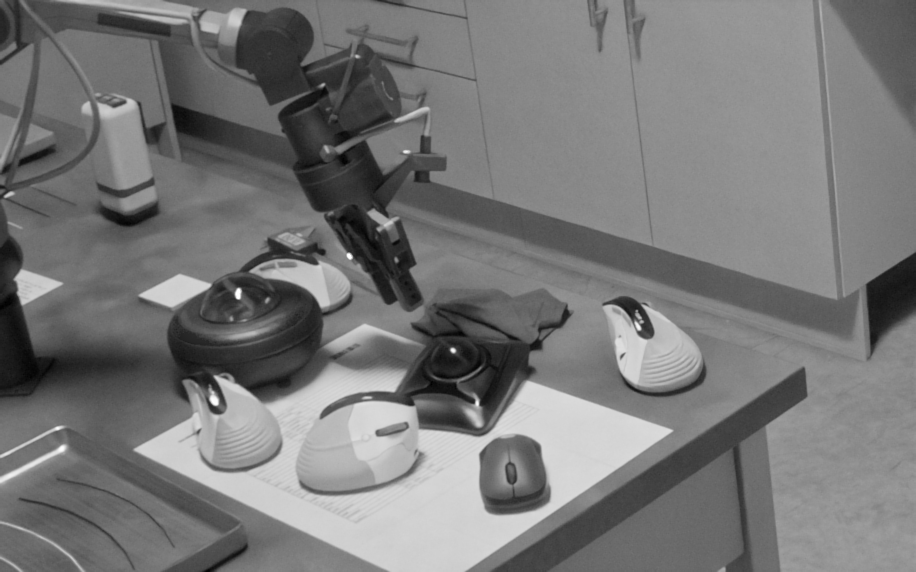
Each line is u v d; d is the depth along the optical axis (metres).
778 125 3.506
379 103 1.841
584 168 3.888
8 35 1.813
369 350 1.999
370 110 1.845
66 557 1.668
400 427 1.750
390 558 1.643
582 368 1.928
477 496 1.725
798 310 3.732
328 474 1.738
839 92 3.454
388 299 1.962
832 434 3.430
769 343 3.758
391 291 1.964
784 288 3.736
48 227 2.366
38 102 4.446
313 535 1.684
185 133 4.975
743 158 3.591
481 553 1.641
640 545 1.815
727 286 3.837
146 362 2.012
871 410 3.494
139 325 2.094
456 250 4.266
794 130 3.485
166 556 1.661
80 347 2.055
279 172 4.738
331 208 1.874
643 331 1.866
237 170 4.805
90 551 1.675
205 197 2.412
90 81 4.545
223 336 1.887
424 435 1.831
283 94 1.845
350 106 1.843
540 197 4.009
